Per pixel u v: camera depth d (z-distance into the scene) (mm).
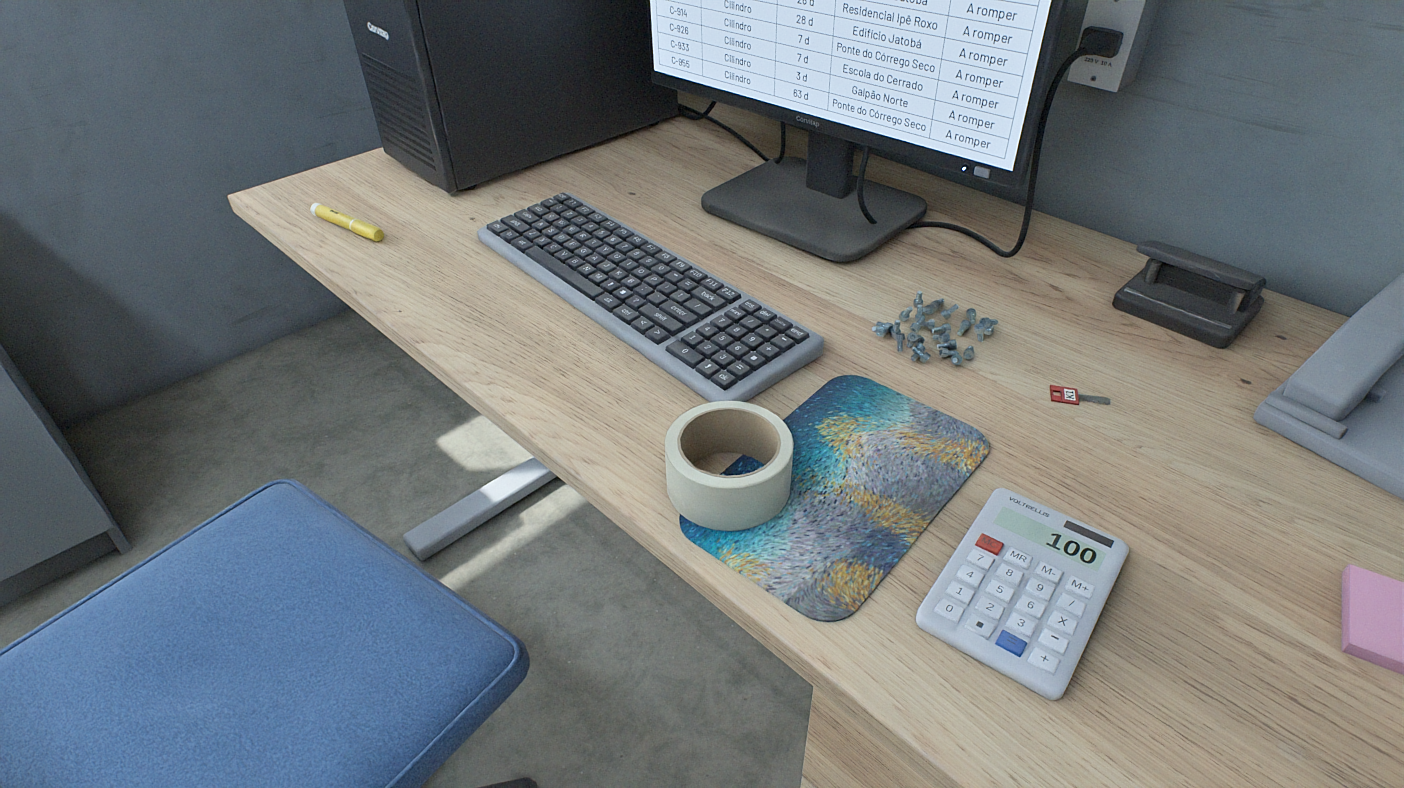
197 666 854
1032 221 1016
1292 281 876
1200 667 541
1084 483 670
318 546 961
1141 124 910
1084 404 746
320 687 836
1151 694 526
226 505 1653
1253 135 840
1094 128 947
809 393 762
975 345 817
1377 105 761
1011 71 768
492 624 898
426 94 988
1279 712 517
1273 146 832
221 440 1802
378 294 899
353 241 990
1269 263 883
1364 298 837
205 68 1721
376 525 1608
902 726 510
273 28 1776
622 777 1223
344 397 1913
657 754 1249
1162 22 852
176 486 1695
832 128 935
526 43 1045
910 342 802
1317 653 549
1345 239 826
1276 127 823
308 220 1032
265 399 1910
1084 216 1002
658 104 1240
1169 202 926
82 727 794
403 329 847
